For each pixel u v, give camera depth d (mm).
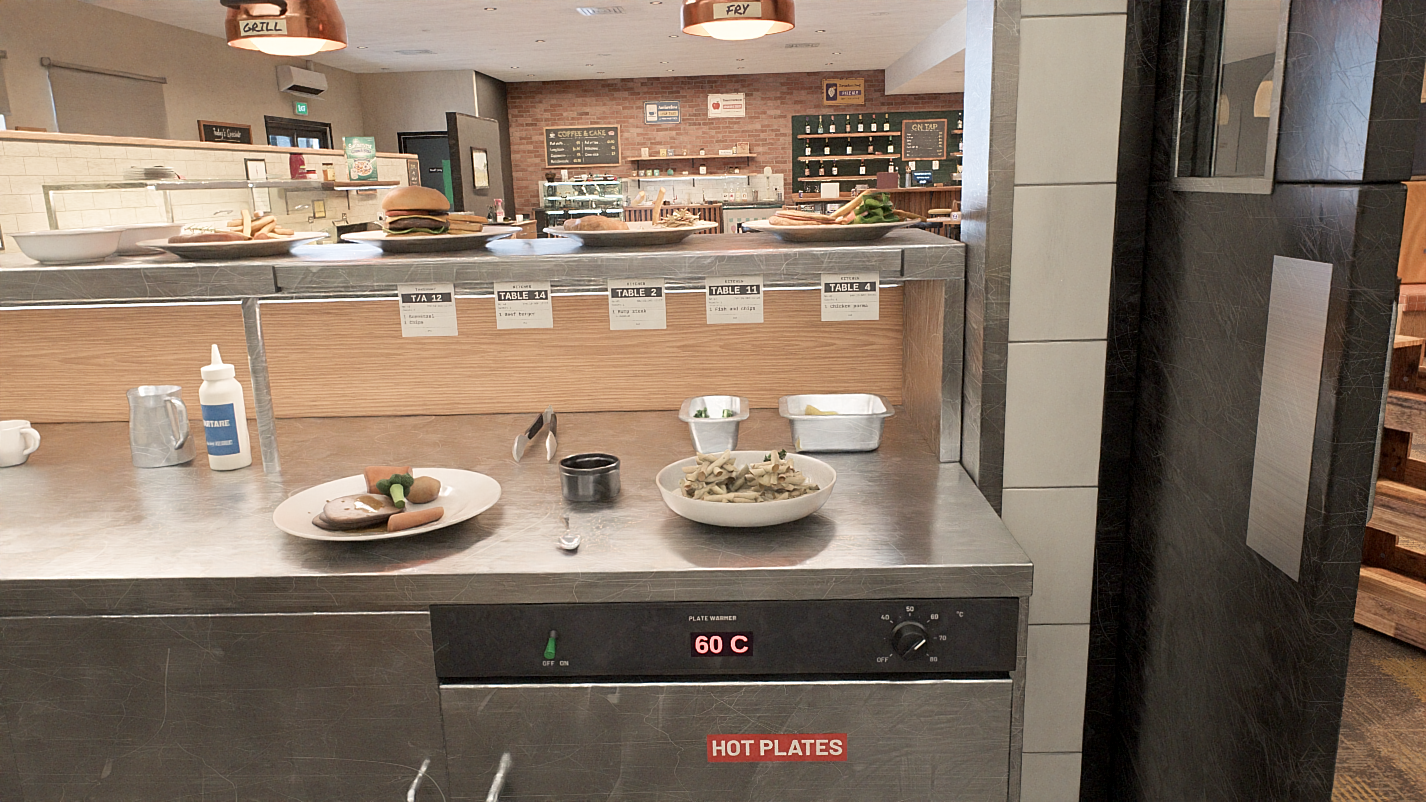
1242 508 1050
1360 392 872
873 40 13009
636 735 1148
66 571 1147
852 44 13354
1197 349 1148
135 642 1162
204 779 1200
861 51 14165
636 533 1214
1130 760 1383
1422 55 808
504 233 1554
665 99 16962
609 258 1388
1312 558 920
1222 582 1099
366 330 1834
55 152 4229
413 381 1853
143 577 1126
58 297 1452
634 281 1402
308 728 1180
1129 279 1293
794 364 1822
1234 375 1062
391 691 1165
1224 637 1097
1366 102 826
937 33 12117
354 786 1196
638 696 1136
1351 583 913
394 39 11639
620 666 1132
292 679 1166
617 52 13456
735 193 17262
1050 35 1232
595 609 1117
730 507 1162
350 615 1145
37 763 1203
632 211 14922
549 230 1546
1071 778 1464
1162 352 1246
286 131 12831
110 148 4595
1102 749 1447
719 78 16851
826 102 16877
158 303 1495
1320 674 934
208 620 1152
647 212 14918
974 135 1340
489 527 1251
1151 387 1283
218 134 10973
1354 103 842
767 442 1608
